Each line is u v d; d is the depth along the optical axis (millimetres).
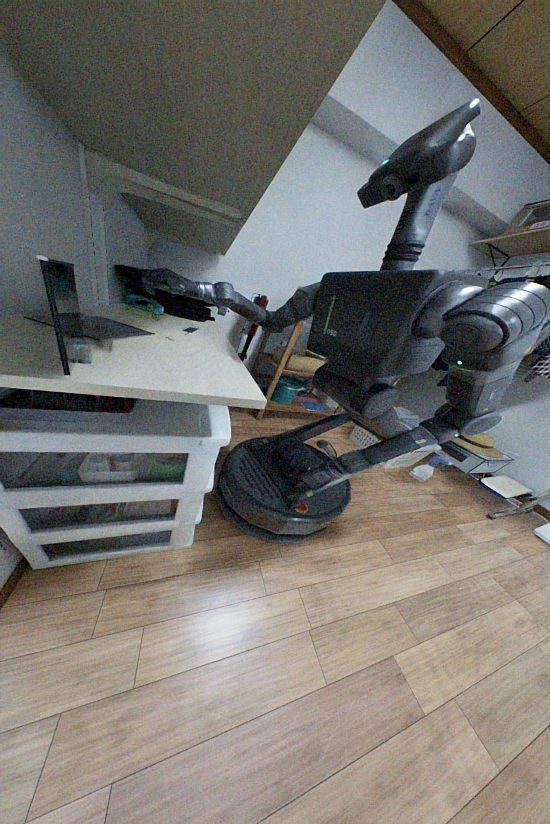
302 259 1511
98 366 274
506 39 895
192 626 547
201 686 466
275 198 1275
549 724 536
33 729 382
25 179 396
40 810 327
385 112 1036
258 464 858
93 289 707
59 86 360
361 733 459
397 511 1101
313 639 578
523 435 1500
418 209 367
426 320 358
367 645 593
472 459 1371
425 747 462
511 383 1444
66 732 386
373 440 1578
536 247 1498
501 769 459
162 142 434
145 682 454
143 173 574
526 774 460
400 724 482
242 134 362
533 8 804
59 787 345
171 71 287
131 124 406
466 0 824
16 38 297
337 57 228
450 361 397
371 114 1030
